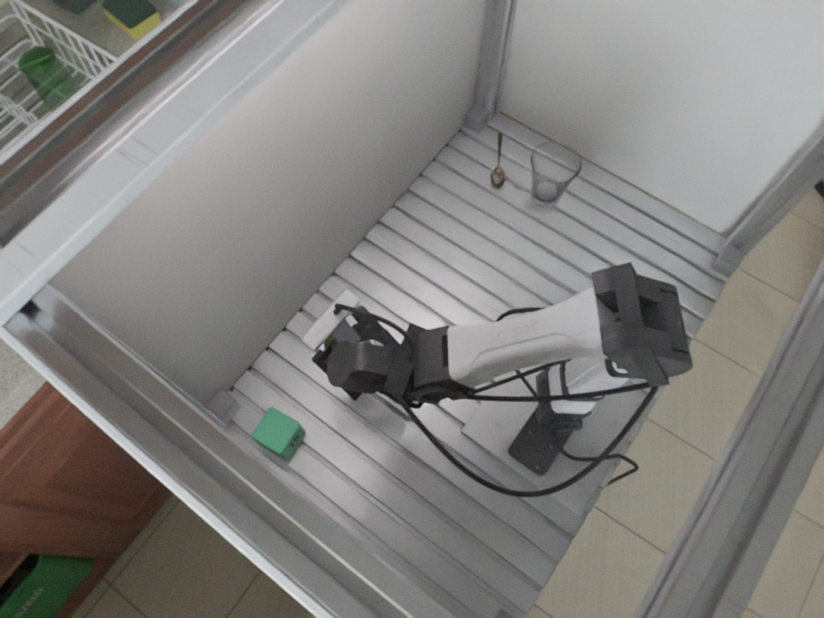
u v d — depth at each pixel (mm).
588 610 1538
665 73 956
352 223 1079
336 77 785
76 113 486
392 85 918
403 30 855
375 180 1058
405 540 941
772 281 1898
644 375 638
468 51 1075
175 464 373
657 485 1658
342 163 927
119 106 488
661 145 1075
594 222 1162
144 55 510
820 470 1664
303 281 1046
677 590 340
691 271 1118
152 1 1148
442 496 966
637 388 677
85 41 941
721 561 354
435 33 937
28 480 1037
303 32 501
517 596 906
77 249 430
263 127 718
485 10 1033
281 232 892
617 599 1546
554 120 1195
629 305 589
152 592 1569
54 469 1089
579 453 974
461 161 1223
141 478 1386
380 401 1042
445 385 709
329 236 1032
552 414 854
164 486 1509
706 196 1100
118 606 1556
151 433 381
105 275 636
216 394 1001
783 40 801
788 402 382
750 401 419
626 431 676
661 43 920
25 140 476
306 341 782
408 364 734
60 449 1081
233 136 683
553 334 631
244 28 554
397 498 966
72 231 422
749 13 802
